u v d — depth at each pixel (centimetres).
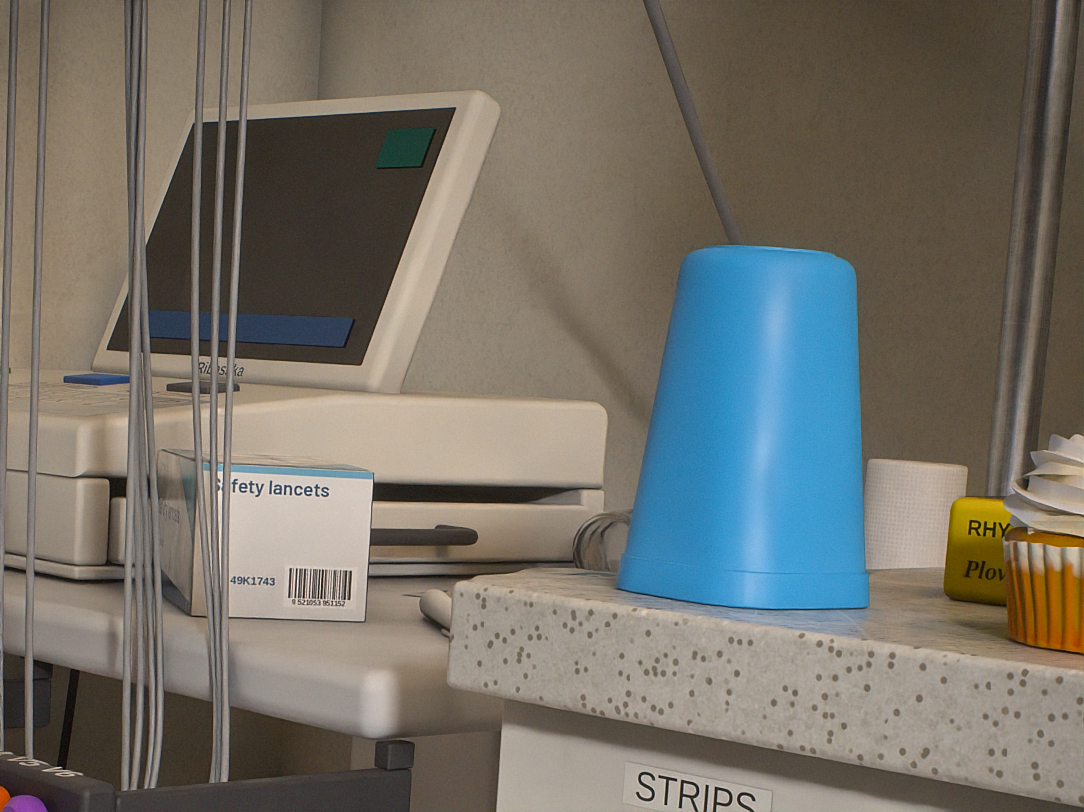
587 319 139.6
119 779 150.0
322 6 153.4
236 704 81.9
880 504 100.8
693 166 133.5
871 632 59.0
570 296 140.4
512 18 142.2
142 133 78.1
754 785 62.6
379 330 114.4
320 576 90.0
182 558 91.0
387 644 84.0
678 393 64.8
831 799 60.9
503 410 114.4
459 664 66.3
